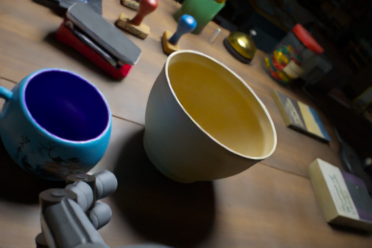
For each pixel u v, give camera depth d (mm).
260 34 3616
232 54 790
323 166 642
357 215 606
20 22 422
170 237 354
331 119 971
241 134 458
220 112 477
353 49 8304
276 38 2340
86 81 333
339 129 969
